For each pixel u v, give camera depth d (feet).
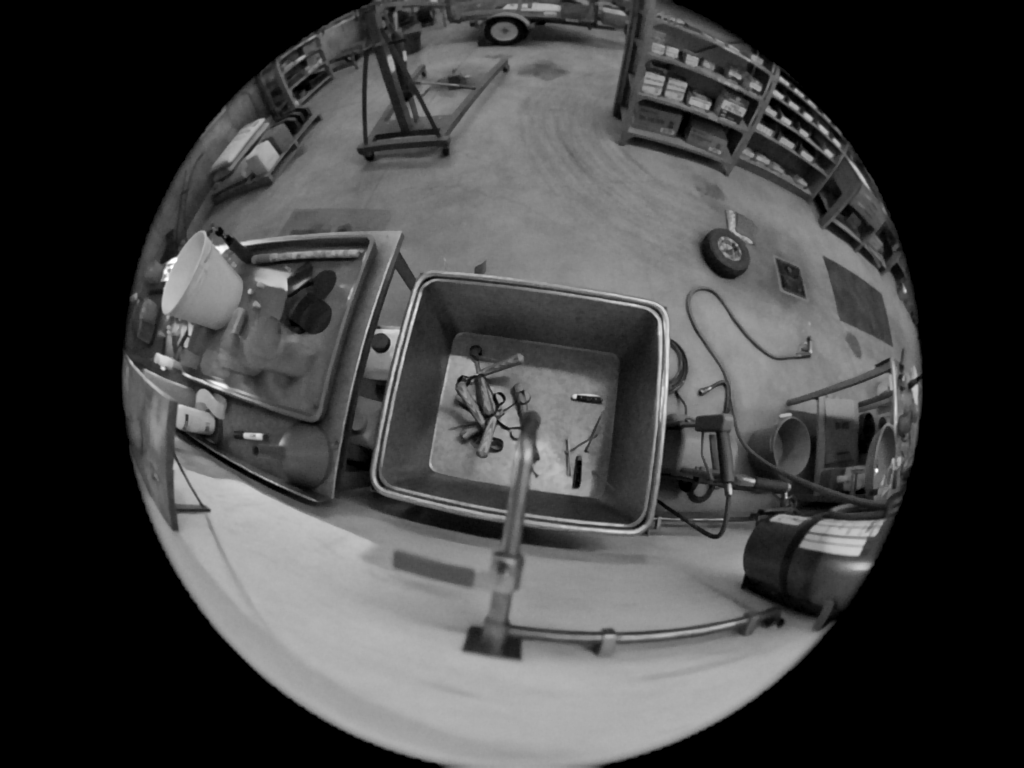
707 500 4.567
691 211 5.962
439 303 2.705
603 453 2.985
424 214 5.983
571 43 8.628
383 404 2.167
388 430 2.157
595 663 0.786
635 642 0.845
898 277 5.485
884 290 5.665
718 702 0.388
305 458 1.840
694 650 0.792
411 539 1.939
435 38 9.364
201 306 1.845
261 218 6.343
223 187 6.315
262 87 5.408
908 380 2.060
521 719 0.472
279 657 0.400
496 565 0.920
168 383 1.734
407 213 6.011
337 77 8.798
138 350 2.366
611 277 5.539
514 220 5.877
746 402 4.943
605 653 0.830
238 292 2.299
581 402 3.107
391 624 0.861
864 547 0.516
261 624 0.505
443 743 0.313
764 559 1.171
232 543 0.893
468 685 0.610
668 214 5.923
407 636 0.812
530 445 1.039
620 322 2.597
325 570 1.103
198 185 5.504
